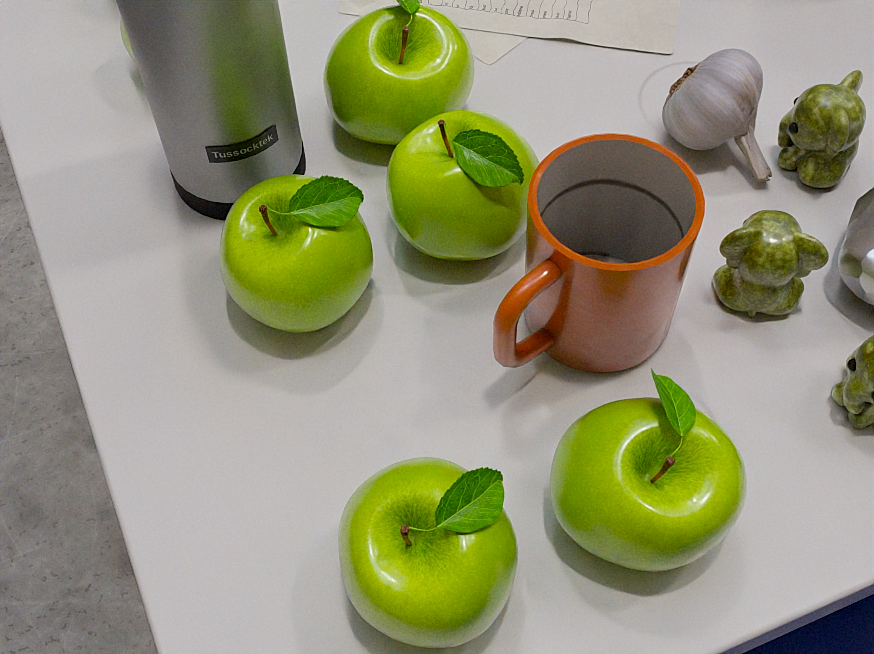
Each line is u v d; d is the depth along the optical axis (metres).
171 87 0.569
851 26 0.724
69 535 1.349
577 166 0.565
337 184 0.564
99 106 0.702
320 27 0.734
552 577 0.537
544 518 0.553
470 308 0.618
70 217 0.657
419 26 0.639
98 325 0.617
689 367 0.595
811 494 0.556
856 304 0.614
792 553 0.541
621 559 0.508
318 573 0.540
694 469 0.497
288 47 0.725
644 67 0.709
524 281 0.523
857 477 0.560
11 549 1.341
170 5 0.522
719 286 0.608
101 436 0.581
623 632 0.522
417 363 0.600
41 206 0.661
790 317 0.610
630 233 0.605
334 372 0.598
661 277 0.525
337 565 0.542
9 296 1.532
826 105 0.619
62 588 1.315
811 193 0.654
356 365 0.600
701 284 0.623
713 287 0.621
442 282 0.627
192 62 0.551
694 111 0.633
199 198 0.641
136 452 0.576
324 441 0.577
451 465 0.507
